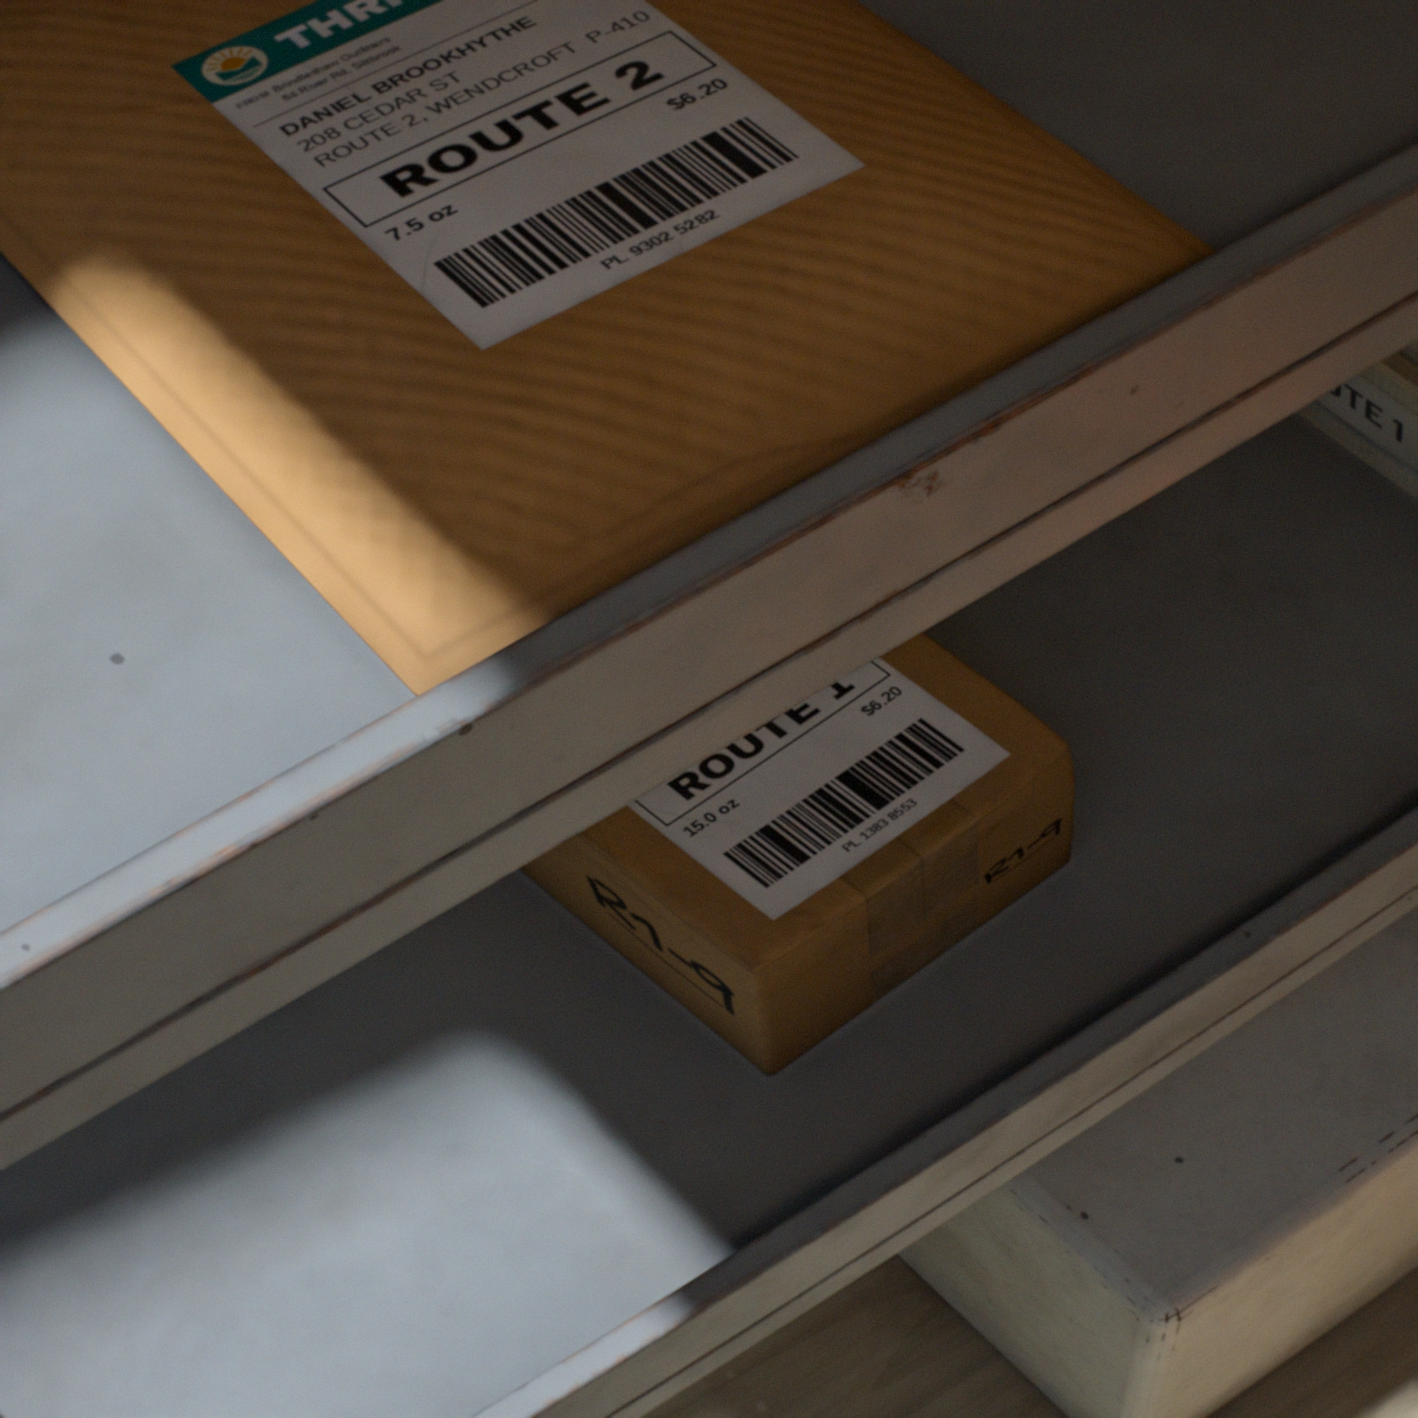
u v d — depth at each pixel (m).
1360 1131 1.144
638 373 0.621
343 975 1.008
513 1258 0.937
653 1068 0.977
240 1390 0.913
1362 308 0.636
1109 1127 1.154
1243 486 1.116
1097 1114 0.968
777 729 0.955
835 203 0.649
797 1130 0.959
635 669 0.561
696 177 0.657
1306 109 0.688
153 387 0.645
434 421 0.618
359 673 0.601
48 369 0.662
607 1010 0.993
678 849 0.928
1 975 0.510
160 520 0.631
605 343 0.627
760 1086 0.970
